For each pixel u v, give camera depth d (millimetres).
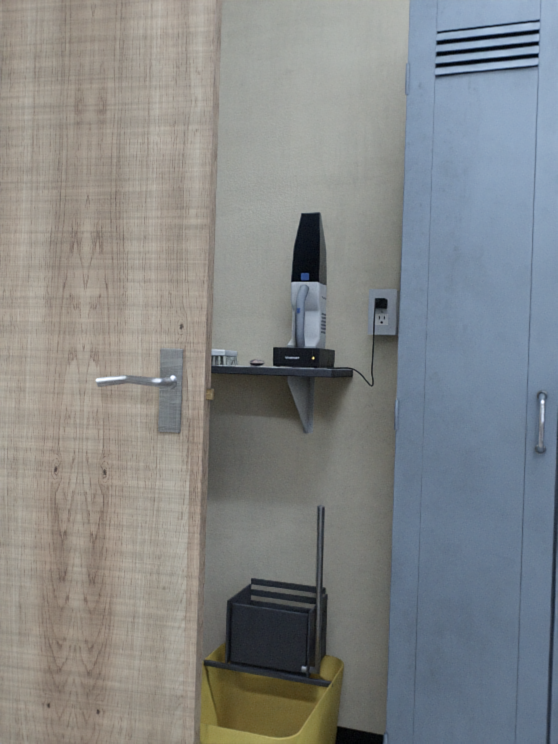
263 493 2026
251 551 2038
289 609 1951
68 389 1356
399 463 1448
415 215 1438
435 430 1425
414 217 1439
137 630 1332
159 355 1322
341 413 1955
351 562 1945
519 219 1376
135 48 1329
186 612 1314
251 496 2038
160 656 1323
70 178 1354
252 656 1833
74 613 1355
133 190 1330
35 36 1366
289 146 2003
